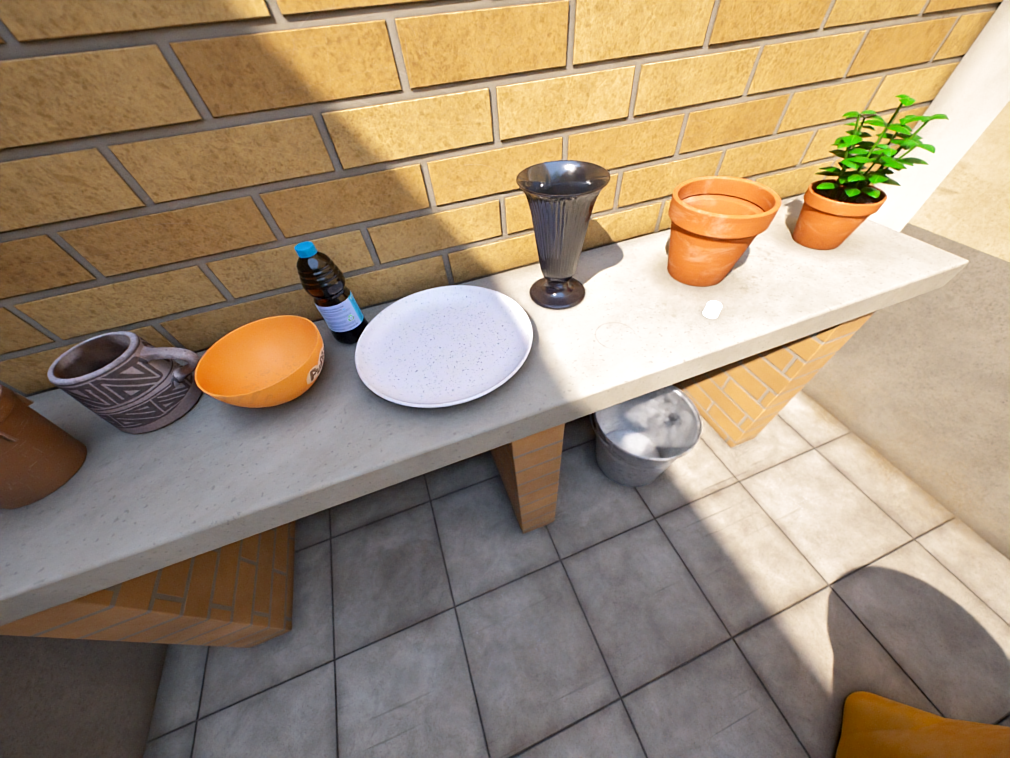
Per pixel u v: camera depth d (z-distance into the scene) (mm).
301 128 435
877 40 623
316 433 464
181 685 826
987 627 809
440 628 869
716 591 886
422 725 757
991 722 712
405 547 998
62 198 404
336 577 958
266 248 519
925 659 780
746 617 848
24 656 626
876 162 545
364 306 640
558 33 457
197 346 583
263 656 853
